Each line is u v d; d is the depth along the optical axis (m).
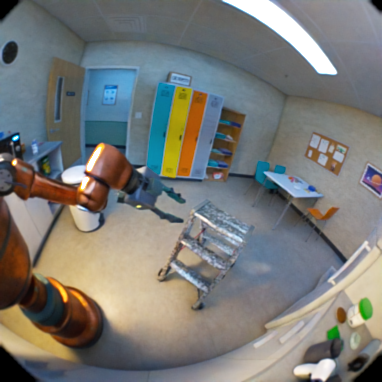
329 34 0.397
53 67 0.786
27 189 0.219
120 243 1.346
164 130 2.337
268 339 0.445
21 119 0.669
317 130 2.258
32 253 0.623
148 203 0.317
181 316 0.843
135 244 1.399
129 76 2.966
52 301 0.282
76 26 0.700
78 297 0.574
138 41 1.662
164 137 2.400
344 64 0.624
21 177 0.194
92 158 0.229
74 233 1.210
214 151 2.951
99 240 1.279
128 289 0.941
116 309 0.741
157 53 1.906
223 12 0.789
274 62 1.610
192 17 0.974
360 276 0.266
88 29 0.909
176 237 1.641
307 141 2.549
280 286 1.177
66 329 0.256
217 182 3.262
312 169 2.455
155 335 0.645
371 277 0.198
